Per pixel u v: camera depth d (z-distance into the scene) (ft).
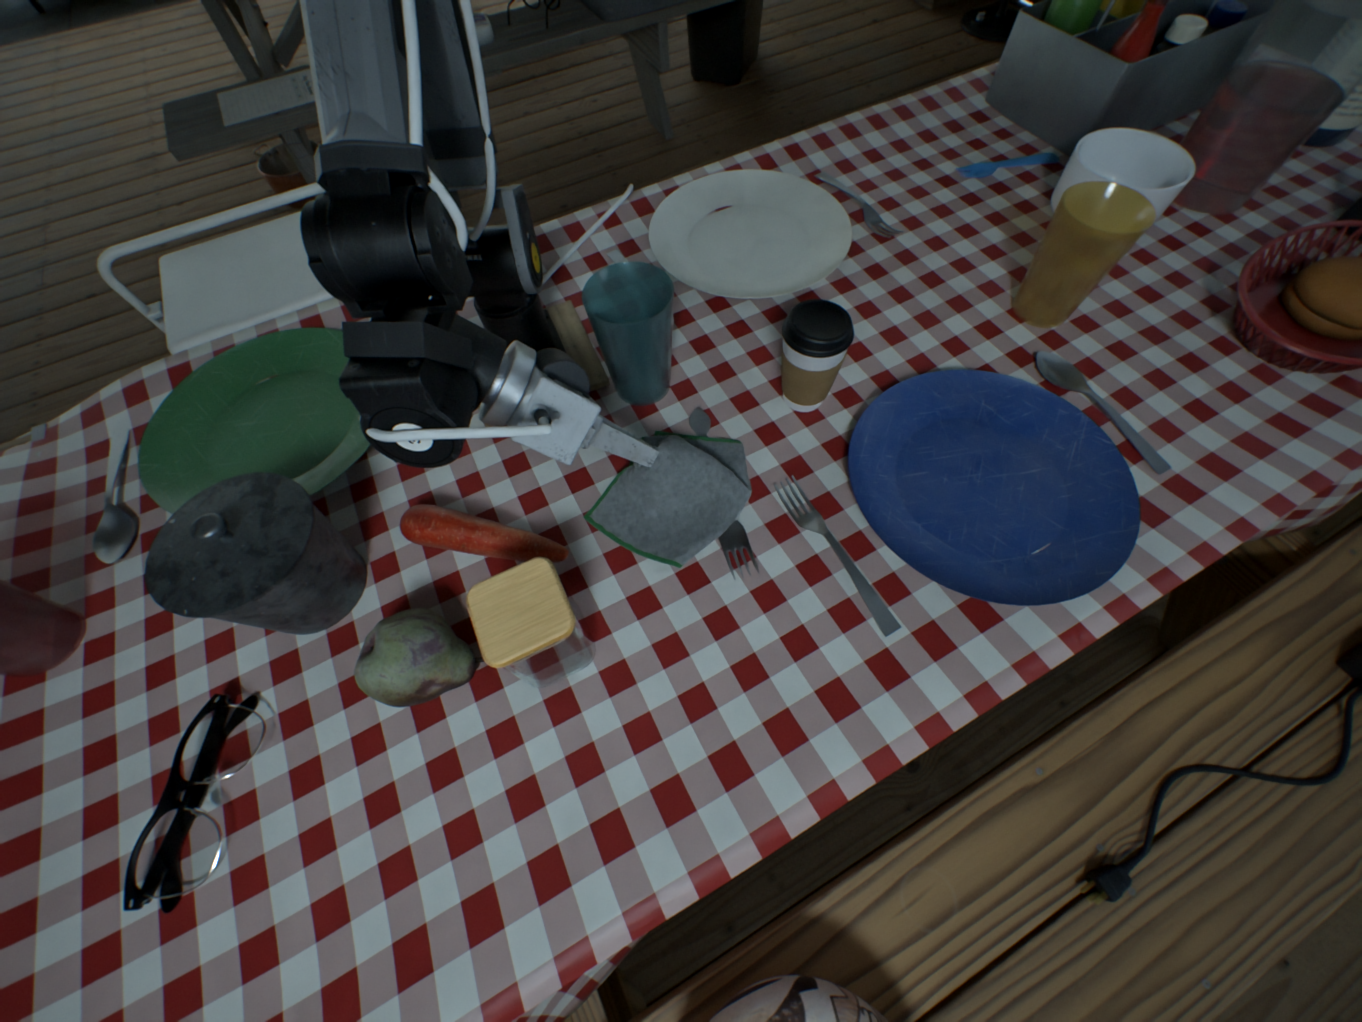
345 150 0.952
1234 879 2.045
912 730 1.349
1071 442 1.734
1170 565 1.524
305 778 1.394
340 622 1.590
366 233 0.970
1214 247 2.201
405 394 1.015
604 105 7.684
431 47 1.305
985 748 3.595
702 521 1.668
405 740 1.428
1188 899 2.022
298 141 5.239
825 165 2.550
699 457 1.647
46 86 8.639
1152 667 2.427
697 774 1.347
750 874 3.317
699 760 1.365
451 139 1.404
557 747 1.404
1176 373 1.903
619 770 1.368
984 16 8.273
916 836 2.150
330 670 1.524
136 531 1.764
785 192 2.415
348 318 2.155
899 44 8.187
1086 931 1.989
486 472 1.821
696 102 7.625
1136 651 3.851
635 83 7.943
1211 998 1.889
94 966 1.222
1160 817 2.147
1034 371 1.933
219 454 1.887
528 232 1.600
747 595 1.579
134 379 2.028
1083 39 2.357
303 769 1.404
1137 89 2.318
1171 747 2.263
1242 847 2.091
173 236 2.404
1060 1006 1.895
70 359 5.677
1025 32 2.457
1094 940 1.976
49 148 7.728
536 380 1.223
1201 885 2.040
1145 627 3.929
